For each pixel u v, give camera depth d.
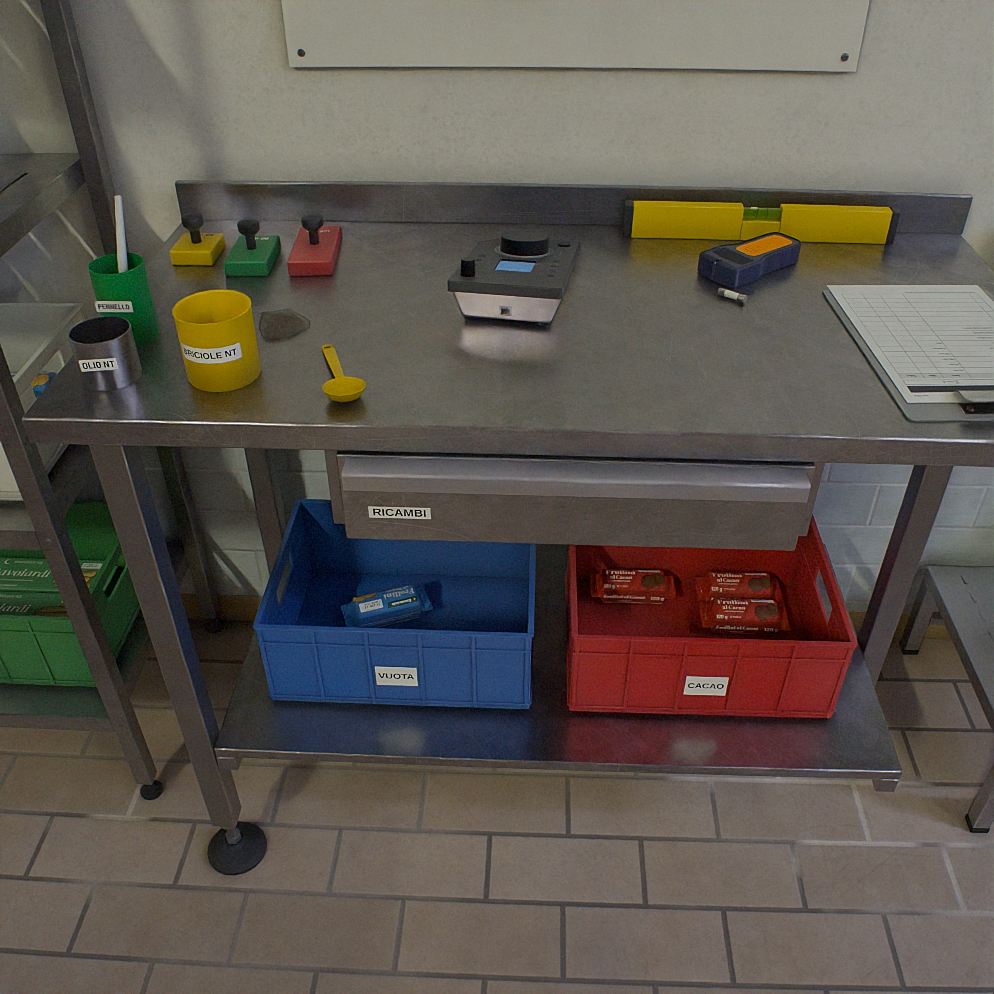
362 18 1.292
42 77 1.368
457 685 1.424
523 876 1.559
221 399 1.042
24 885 1.543
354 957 1.451
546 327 1.175
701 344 1.141
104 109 1.394
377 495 1.057
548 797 1.680
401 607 1.557
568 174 1.427
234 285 1.273
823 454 0.998
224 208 1.447
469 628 1.583
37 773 1.721
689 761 1.384
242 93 1.373
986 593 1.769
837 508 1.782
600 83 1.345
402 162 1.426
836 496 1.765
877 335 1.152
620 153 1.404
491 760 1.387
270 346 1.137
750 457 1.004
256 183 1.421
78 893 1.533
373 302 1.231
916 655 1.942
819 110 1.352
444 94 1.363
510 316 1.174
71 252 1.537
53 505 1.295
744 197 1.402
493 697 1.437
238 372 1.047
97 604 1.564
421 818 1.648
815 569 1.519
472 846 1.604
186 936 1.476
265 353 1.124
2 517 1.327
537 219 1.437
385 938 1.475
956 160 1.385
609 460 1.017
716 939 1.469
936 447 0.986
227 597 1.992
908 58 1.303
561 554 1.750
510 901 1.524
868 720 1.441
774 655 1.356
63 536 1.325
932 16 1.268
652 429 0.994
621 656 1.370
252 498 1.829
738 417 1.013
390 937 1.476
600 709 1.443
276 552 1.796
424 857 1.588
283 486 1.807
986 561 1.846
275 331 1.168
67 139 1.423
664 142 1.391
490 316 1.178
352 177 1.444
